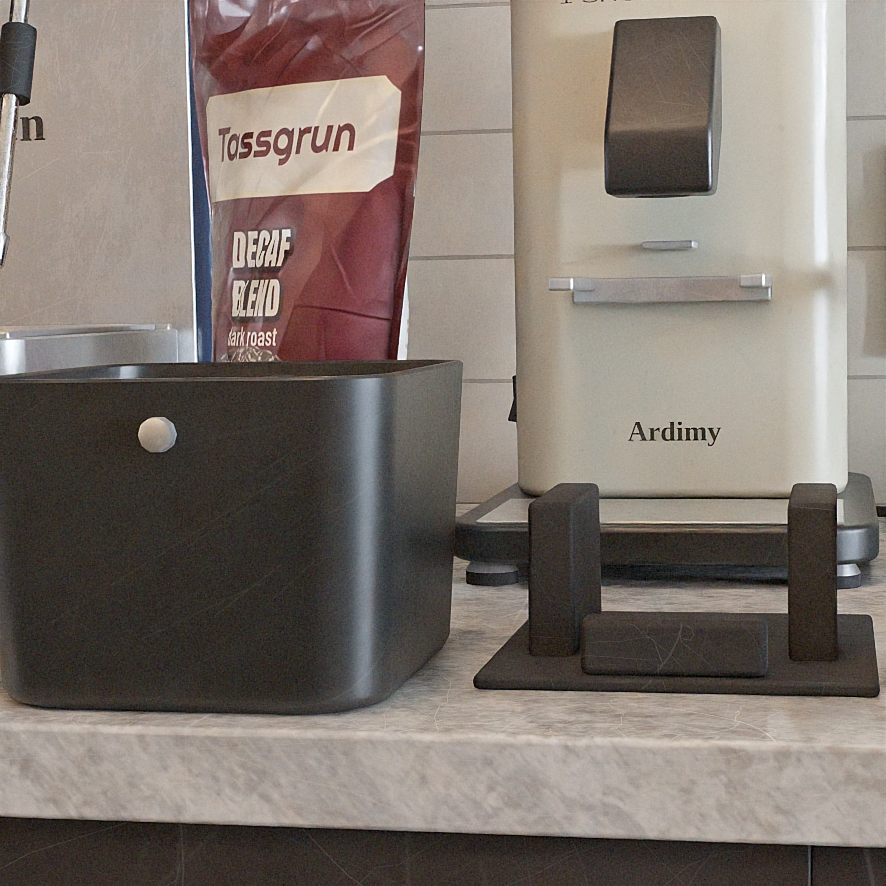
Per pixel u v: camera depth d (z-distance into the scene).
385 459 0.599
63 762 0.600
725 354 0.943
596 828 0.570
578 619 0.678
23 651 0.617
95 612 0.610
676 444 0.951
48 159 0.941
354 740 0.582
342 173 0.782
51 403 0.603
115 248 0.938
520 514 0.890
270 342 0.790
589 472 0.961
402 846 0.603
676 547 0.845
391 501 0.606
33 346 0.753
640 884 0.589
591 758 0.568
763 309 0.938
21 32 0.820
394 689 0.629
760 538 0.837
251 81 0.820
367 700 0.607
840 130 0.942
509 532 0.858
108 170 0.936
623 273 0.950
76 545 0.608
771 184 0.933
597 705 0.613
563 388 0.960
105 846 0.622
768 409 0.941
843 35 0.942
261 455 0.592
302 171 0.791
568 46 0.946
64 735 0.600
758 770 0.559
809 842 0.558
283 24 0.819
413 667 0.650
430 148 1.203
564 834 0.572
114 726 0.598
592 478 0.960
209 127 0.847
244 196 0.809
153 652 0.608
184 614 0.604
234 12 0.839
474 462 1.213
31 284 0.948
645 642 0.630
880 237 1.155
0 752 0.604
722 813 0.562
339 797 0.584
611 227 0.949
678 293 0.929
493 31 1.190
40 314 0.948
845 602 0.806
